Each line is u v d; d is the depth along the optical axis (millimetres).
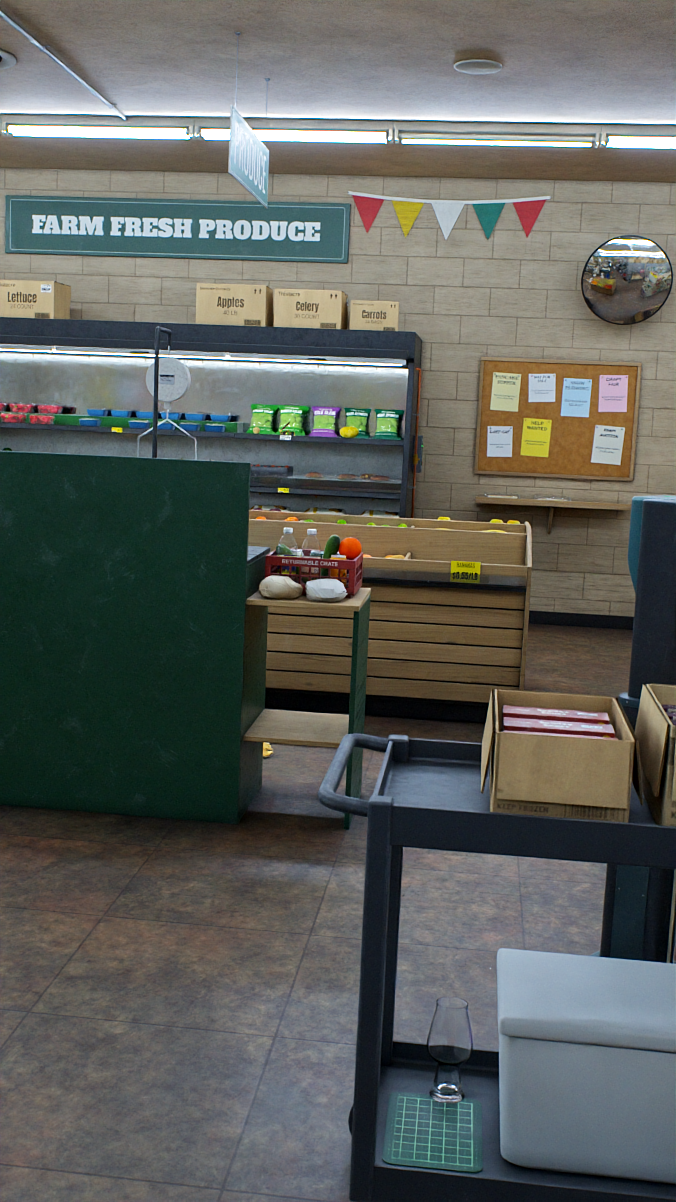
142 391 9400
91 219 9387
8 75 6752
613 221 8961
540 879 4133
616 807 2028
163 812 4578
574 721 2273
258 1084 2796
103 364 9408
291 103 7092
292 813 4703
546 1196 2098
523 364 9158
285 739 4527
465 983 3344
